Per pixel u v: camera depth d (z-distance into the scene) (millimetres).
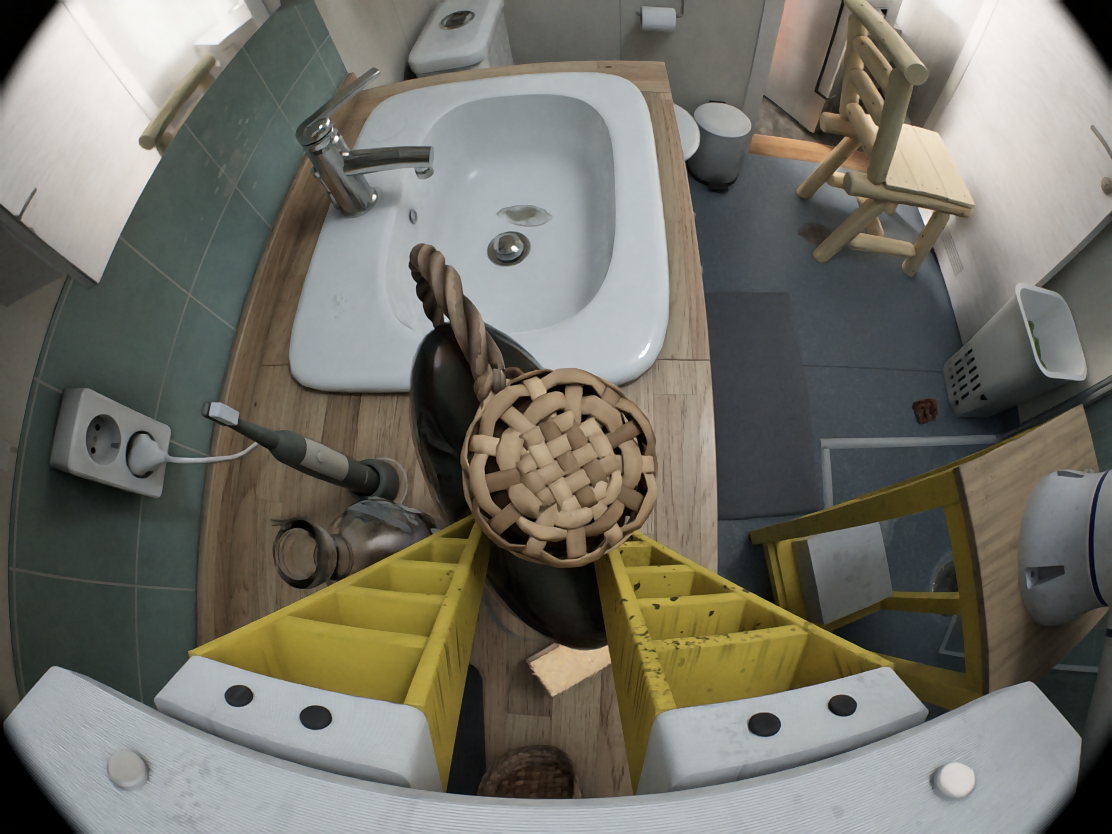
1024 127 761
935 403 1268
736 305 1455
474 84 610
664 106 586
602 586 115
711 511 421
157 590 329
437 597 86
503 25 930
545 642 398
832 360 1383
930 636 1077
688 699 72
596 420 89
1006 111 819
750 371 1390
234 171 429
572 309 613
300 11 452
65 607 208
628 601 87
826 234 1527
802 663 71
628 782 348
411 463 459
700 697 72
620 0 1089
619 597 90
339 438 473
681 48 1247
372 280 508
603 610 111
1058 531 302
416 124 591
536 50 1298
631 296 473
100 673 226
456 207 681
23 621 157
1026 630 324
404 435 468
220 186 411
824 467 1282
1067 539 285
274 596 426
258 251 503
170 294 363
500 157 691
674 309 485
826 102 1465
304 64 507
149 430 305
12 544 165
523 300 628
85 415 232
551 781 301
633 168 527
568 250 645
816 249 1482
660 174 543
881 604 1022
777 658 71
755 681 72
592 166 655
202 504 419
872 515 606
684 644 71
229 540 443
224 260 442
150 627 308
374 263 516
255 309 496
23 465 188
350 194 508
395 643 69
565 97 590
